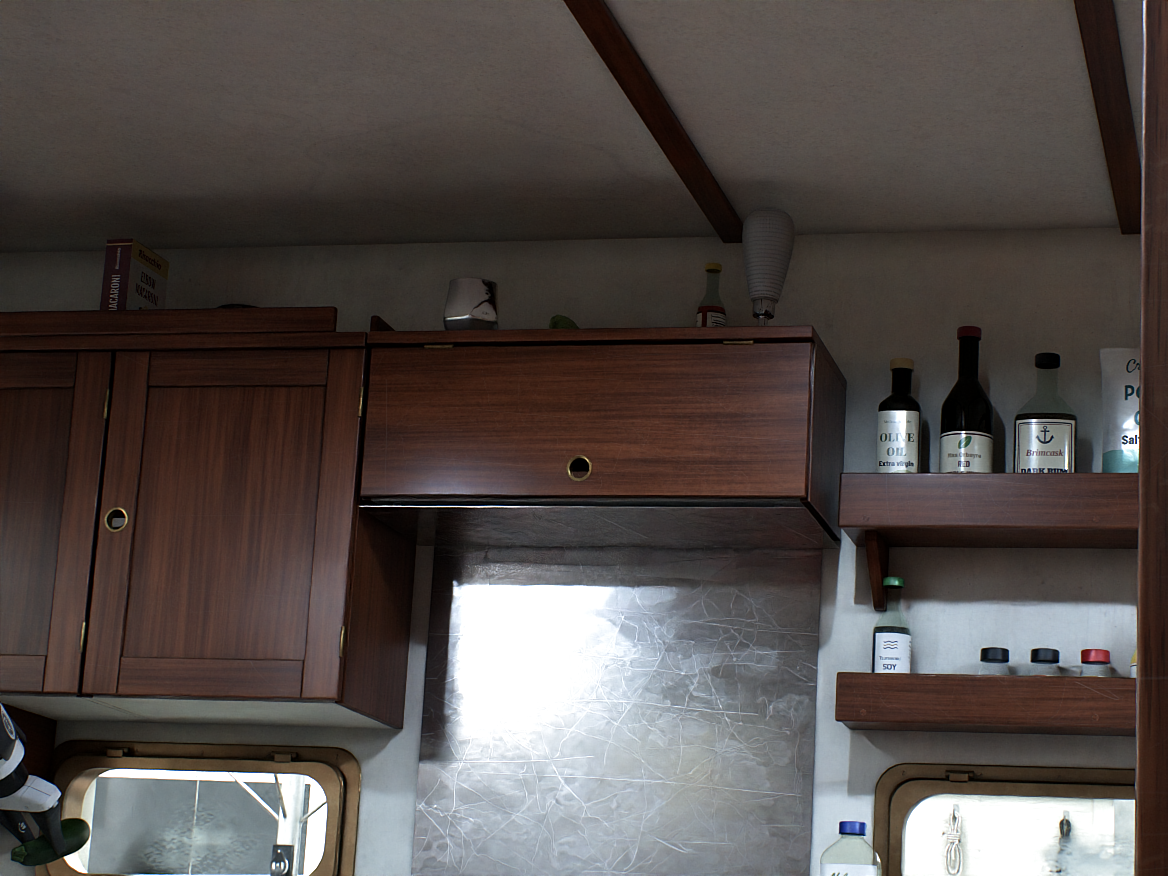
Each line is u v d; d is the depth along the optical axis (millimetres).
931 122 3605
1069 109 3529
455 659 4082
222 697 3863
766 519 3799
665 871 3924
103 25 3436
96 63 3570
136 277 4186
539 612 4067
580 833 3969
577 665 4032
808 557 3983
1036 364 3906
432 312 4233
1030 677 3729
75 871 4135
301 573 3879
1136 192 3796
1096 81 3394
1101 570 3875
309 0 3316
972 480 3780
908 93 3506
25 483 4024
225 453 3954
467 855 4004
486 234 4201
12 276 4437
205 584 3912
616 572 4051
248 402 3965
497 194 4007
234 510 3929
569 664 4035
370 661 3938
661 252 4161
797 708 3933
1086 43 3275
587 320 4165
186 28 3430
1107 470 3839
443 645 4092
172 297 4354
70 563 3966
